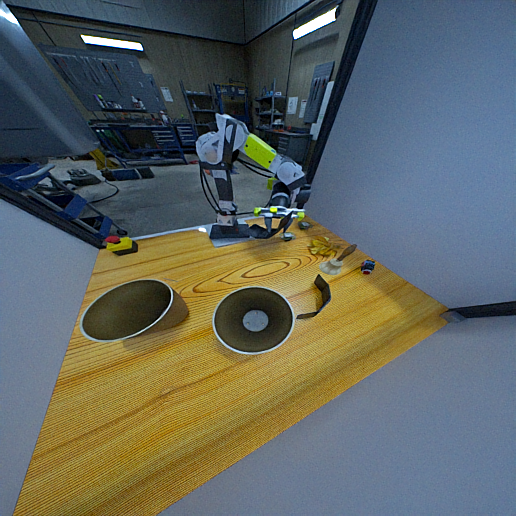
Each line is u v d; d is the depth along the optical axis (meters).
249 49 3.777
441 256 0.373
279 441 0.226
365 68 0.342
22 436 0.220
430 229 0.369
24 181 0.887
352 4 1.938
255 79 4.055
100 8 2.893
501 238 0.284
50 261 0.370
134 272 0.472
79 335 0.338
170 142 3.566
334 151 0.492
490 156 0.257
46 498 0.196
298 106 3.274
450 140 0.285
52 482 0.205
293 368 0.304
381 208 0.445
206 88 4.235
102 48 3.227
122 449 0.226
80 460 0.218
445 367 0.236
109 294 0.266
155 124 3.534
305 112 3.154
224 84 4.289
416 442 0.152
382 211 0.446
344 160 0.476
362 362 0.314
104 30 3.068
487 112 0.242
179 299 0.291
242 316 0.367
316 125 3.067
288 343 0.337
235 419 0.251
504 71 0.218
